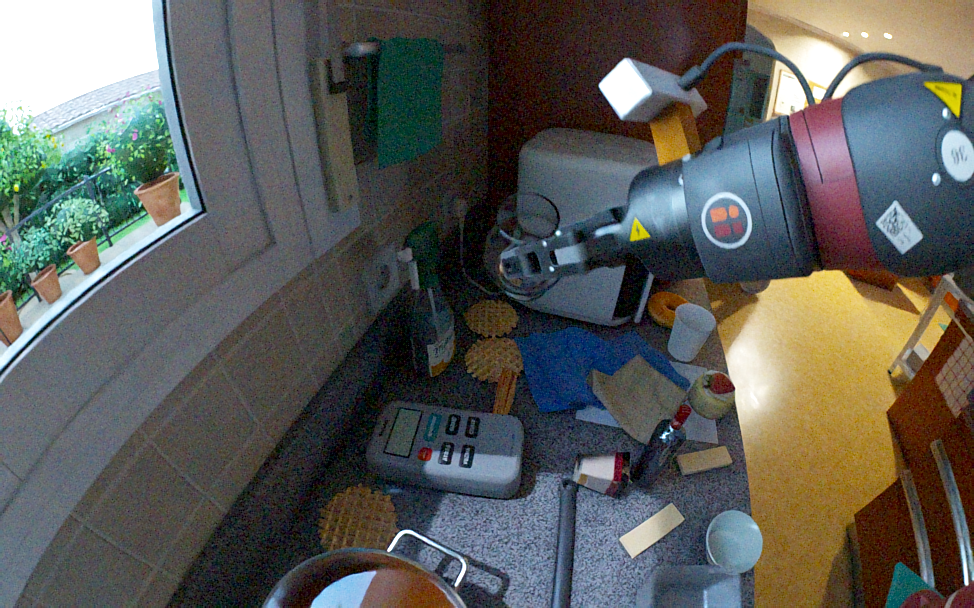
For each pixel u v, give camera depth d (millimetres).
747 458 1240
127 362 195
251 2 212
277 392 368
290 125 307
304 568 261
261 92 262
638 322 662
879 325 1860
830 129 97
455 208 737
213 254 270
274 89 275
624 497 413
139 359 198
